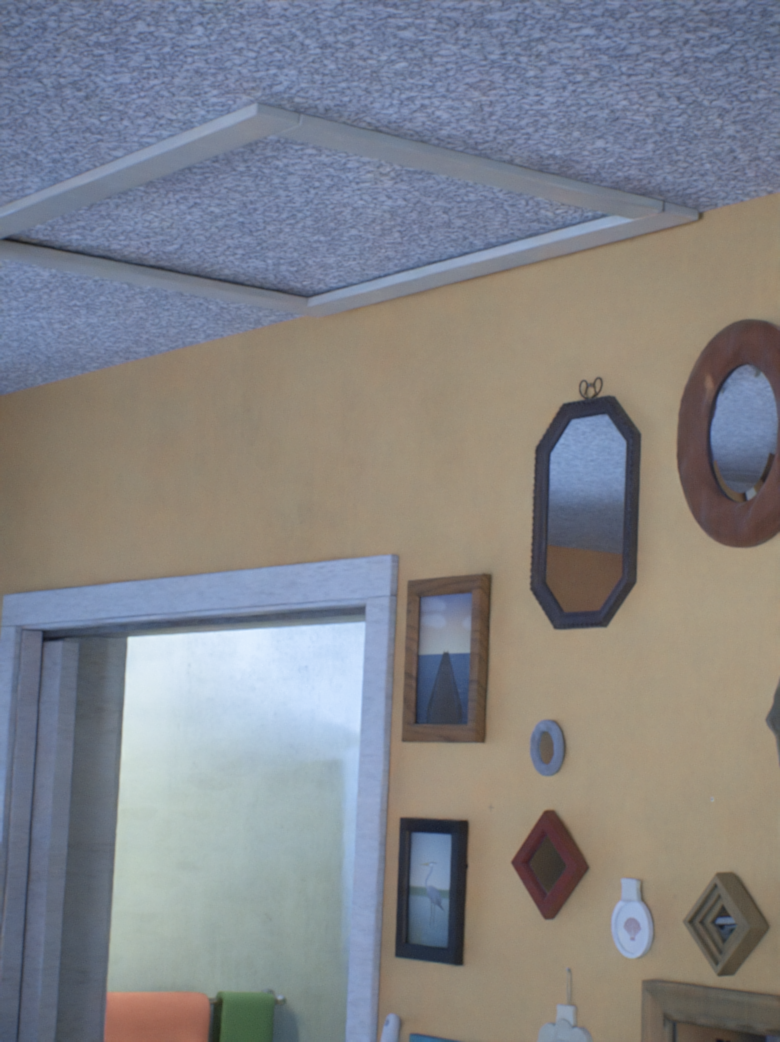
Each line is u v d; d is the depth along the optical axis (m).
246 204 2.878
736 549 2.689
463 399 3.153
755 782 2.624
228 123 2.479
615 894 2.796
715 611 2.706
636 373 2.866
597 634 2.874
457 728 3.059
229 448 3.642
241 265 3.209
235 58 2.299
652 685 2.782
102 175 2.708
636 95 2.358
